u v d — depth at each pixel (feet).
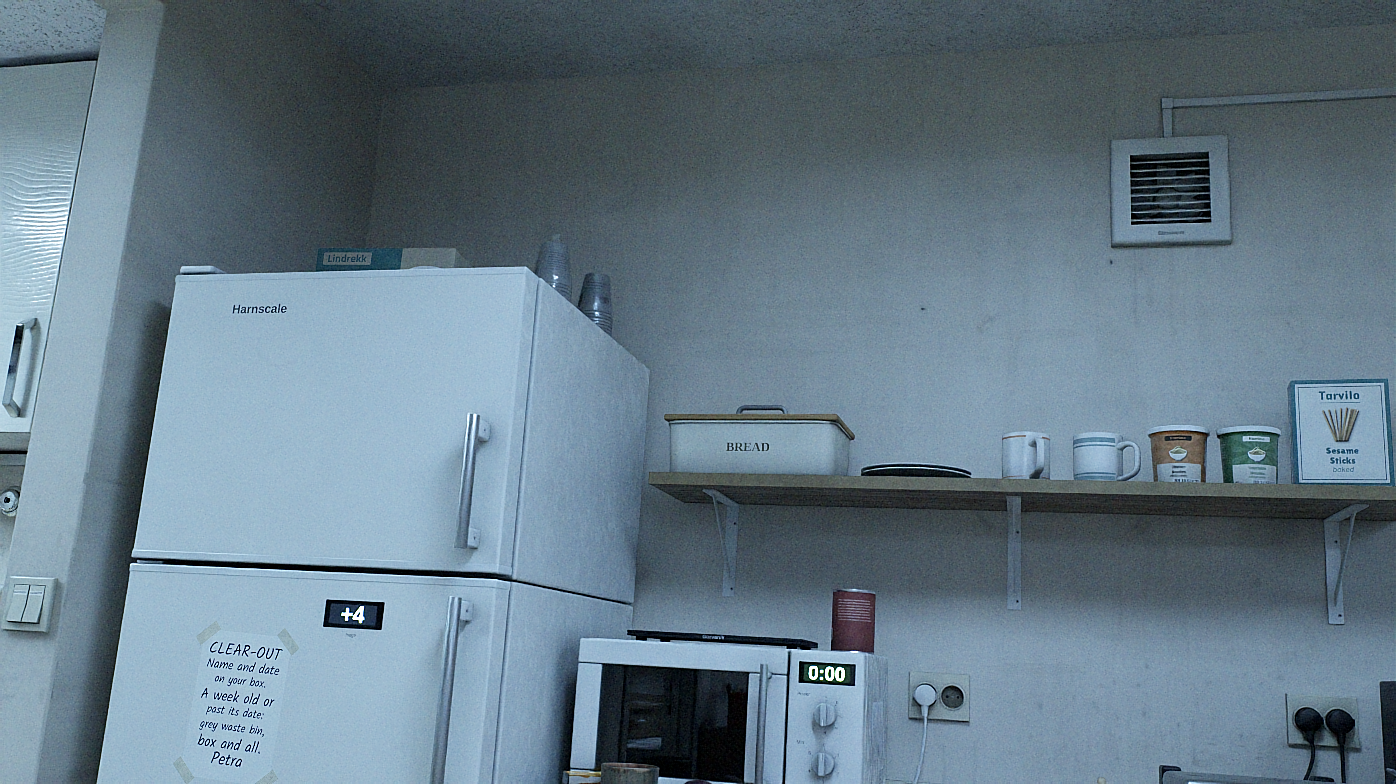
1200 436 6.715
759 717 5.962
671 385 8.147
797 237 8.162
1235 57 7.709
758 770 5.905
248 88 7.615
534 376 6.147
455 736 5.588
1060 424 7.469
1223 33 7.748
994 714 7.191
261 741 5.816
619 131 8.672
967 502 7.155
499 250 8.695
